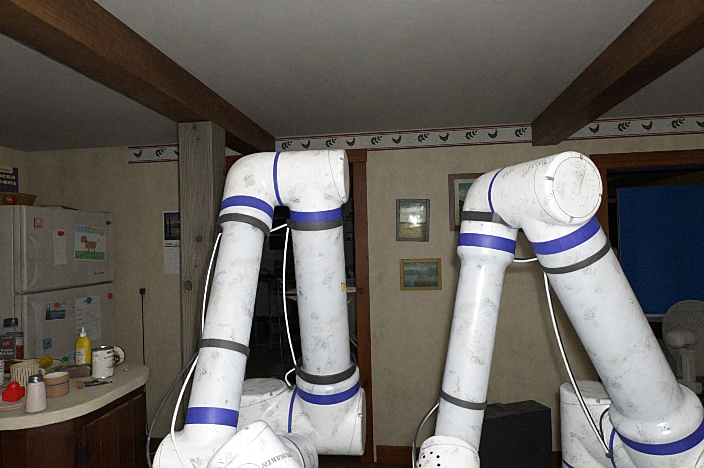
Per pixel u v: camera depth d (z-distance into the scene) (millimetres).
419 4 1369
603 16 1473
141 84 1565
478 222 872
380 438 2890
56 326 2535
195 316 2024
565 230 745
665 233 3424
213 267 2018
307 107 2370
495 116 2637
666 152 2670
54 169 3226
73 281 2671
